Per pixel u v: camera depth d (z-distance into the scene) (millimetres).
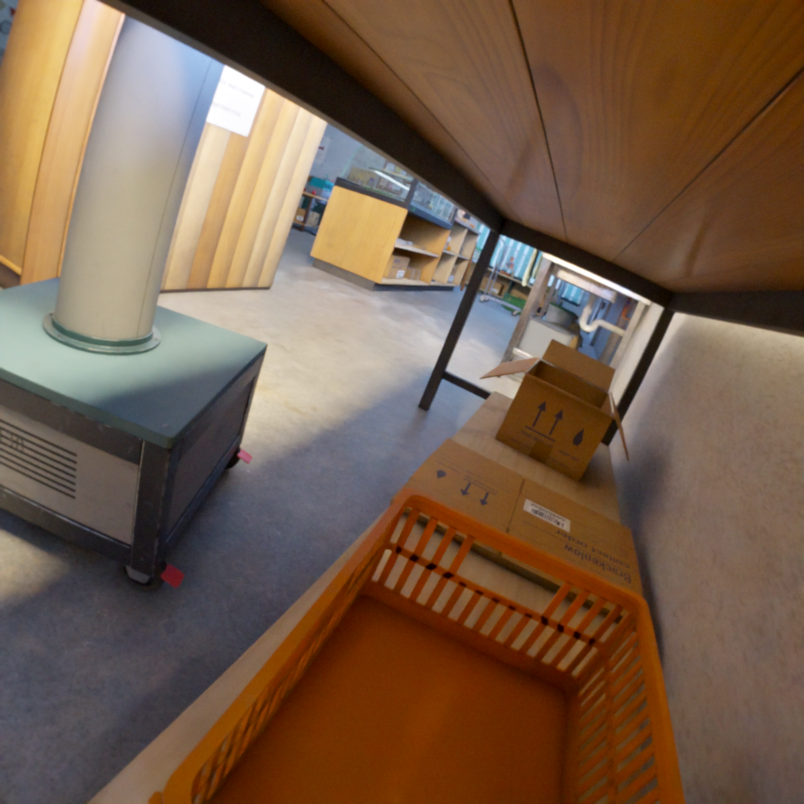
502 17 248
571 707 481
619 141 384
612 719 384
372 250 3955
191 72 555
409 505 529
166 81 541
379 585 569
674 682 580
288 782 324
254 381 964
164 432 548
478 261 1661
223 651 623
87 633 549
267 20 354
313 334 2256
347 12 316
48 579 594
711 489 798
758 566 533
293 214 2636
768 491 595
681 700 536
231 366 800
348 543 968
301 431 1342
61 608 563
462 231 5710
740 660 466
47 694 447
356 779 346
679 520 881
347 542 970
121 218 602
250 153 2079
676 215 533
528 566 732
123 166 571
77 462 566
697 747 444
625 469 1510
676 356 1477
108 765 409
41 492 586
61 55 1116
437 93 467
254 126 2004
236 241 2316
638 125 327
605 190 591
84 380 576
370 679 457
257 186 2245
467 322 4375
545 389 1191
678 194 461
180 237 1958
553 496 1015
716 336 1135
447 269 5877
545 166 612
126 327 685
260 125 2035
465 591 654
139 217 616
